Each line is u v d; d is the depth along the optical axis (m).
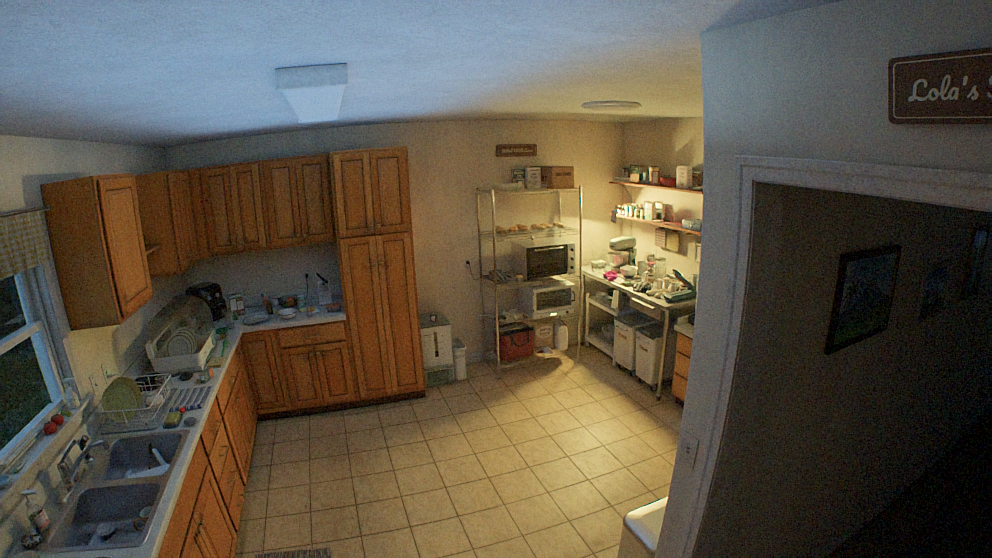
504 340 4.509
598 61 1.532
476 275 4.686
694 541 1.298
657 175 4.210
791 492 1.583
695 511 1.292
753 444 1.368
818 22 0.745
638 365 4.152
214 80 1.320
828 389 1.480
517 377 4.533
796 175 0.876
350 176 3.478
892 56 0.619
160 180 2.761
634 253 4.719
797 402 1.411
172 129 2.356
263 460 3.208
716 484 1.236
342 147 3.984
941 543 1.813
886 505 2.175
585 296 5.165
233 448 2.628
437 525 2.612
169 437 1.960
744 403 1.180
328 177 3.724
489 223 4.604
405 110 3.029
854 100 0.715
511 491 2.908
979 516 1.899
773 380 1.318
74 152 1.970
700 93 2.235
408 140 4.161
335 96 1.631
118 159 2.541
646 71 1.692
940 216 1.591
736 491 1.410
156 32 0.761
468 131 4.320
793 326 1.291
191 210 3.357
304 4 0.785
